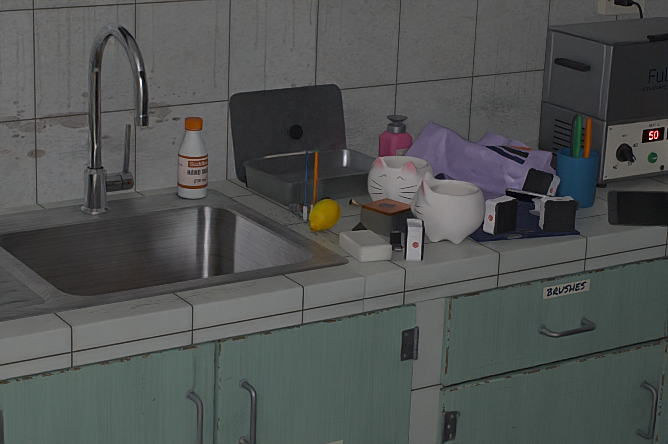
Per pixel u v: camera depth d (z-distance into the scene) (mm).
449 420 2784
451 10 3311
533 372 2867
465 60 3367
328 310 2564
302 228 2826
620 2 3503
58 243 2792
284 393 2571
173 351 2433
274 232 2790
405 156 2979
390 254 2666
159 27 2953
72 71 2881
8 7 2782
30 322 2325
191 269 2951
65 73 2875
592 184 3013
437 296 2682
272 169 3096
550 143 3253
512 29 3414
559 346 2885
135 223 2867
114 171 2982
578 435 2975
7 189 2874
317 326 2570
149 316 2382
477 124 3432
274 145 3130
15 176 2876
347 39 3189
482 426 2833
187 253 2939
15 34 2803
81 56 2883
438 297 2684
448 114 3381
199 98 3040
